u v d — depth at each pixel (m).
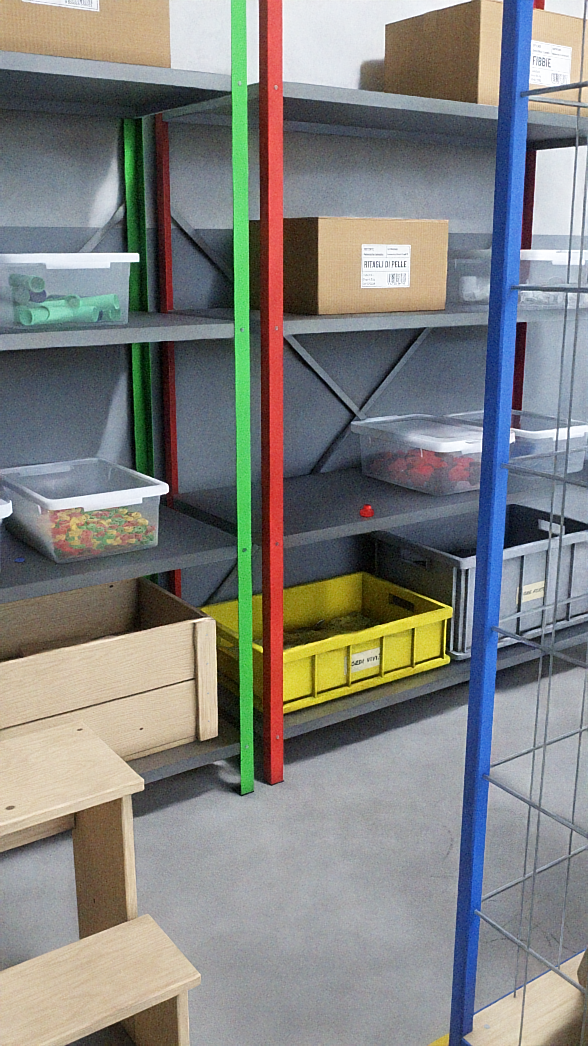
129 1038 1.616
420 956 1.810
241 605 2.227
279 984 1.740
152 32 1.907
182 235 2.514
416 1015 1.667
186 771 2.461
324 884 2.019
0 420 2.352
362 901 1.966
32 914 1.923
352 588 2.983
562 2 3.068
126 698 2.186
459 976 1.333
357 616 2.968
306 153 2.667
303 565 2.969
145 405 2.536
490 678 1.218
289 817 2.261
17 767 1.520
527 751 1.310
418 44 2.520
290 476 2.870
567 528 3.107
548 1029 1.365
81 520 2.196
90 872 1.653
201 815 2.268
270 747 2.371
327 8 2.607
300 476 2.852
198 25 2.416
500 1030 1.364
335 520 2.386
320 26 2.607
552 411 3.448
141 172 2.370
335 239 2.276
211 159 2.514
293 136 2.634
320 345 2.830
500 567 1.184
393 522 2.439
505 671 3.050
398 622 2.593
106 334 1.910
